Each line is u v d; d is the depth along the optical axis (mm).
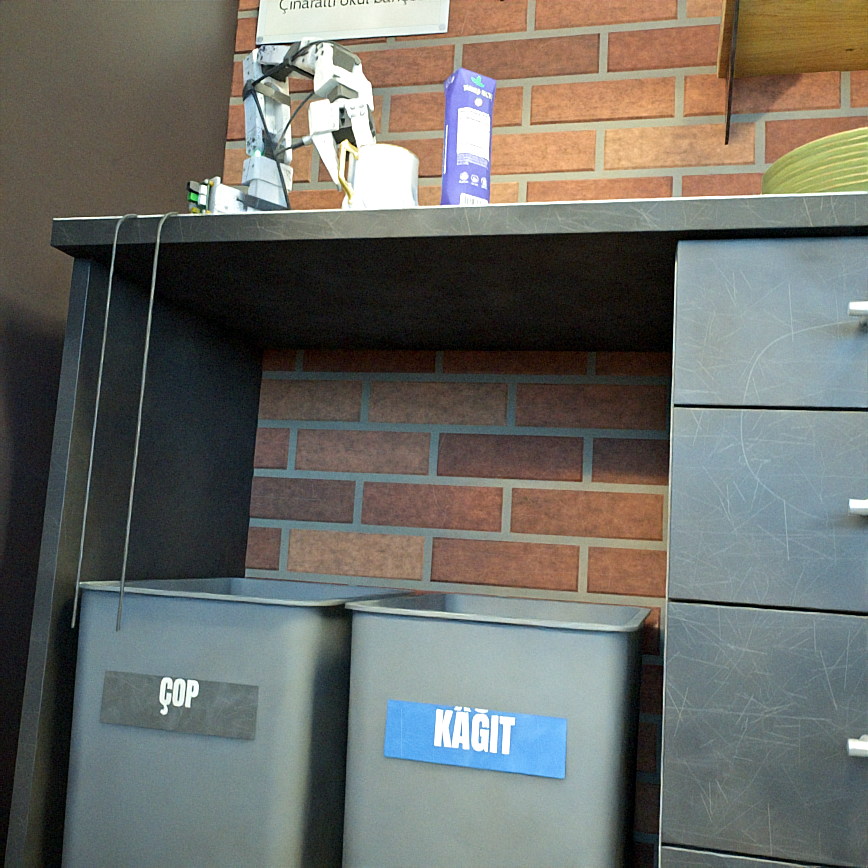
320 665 940
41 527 1111
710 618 797
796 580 784
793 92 1315
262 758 902
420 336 1307
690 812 779
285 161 1135
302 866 920
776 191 920
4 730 1058
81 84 1163
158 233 935
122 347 1089
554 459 1325
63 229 991
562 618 1233
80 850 934
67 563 1000
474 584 1330
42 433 1108
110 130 1224
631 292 1031
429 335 1298
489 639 860
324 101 1010
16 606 1072
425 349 1390
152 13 1313
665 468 1286
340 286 1079
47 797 978
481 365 1371
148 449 1148
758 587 791
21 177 1061
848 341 801
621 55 1385
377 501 1382
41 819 969
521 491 1329
